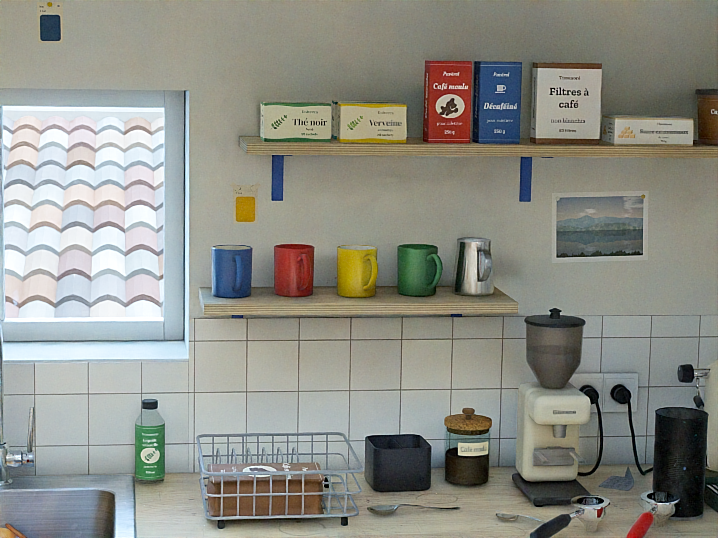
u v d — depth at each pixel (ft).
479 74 10.652
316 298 10.748
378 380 11.394
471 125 11.264
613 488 11.084
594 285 11.549
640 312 11.624
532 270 11.470
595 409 11.609
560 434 10.704
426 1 11.100
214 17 10.919
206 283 11.164
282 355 11.275
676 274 11.622
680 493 10.355
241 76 10.999
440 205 11.313
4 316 11.674
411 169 11.249
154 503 10.553
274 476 10.128
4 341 11.670
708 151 10.767
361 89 11.123
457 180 11.305
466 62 10.625
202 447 11.288
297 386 11.320
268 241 11.182
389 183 11.242
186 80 10.952
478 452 11.025
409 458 10.885
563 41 11.270
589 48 11.303
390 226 11.285
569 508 10.610
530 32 11.230
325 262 11.258
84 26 10.809
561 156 10.635
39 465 11.148
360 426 11.423
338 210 11.219
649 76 11.390
